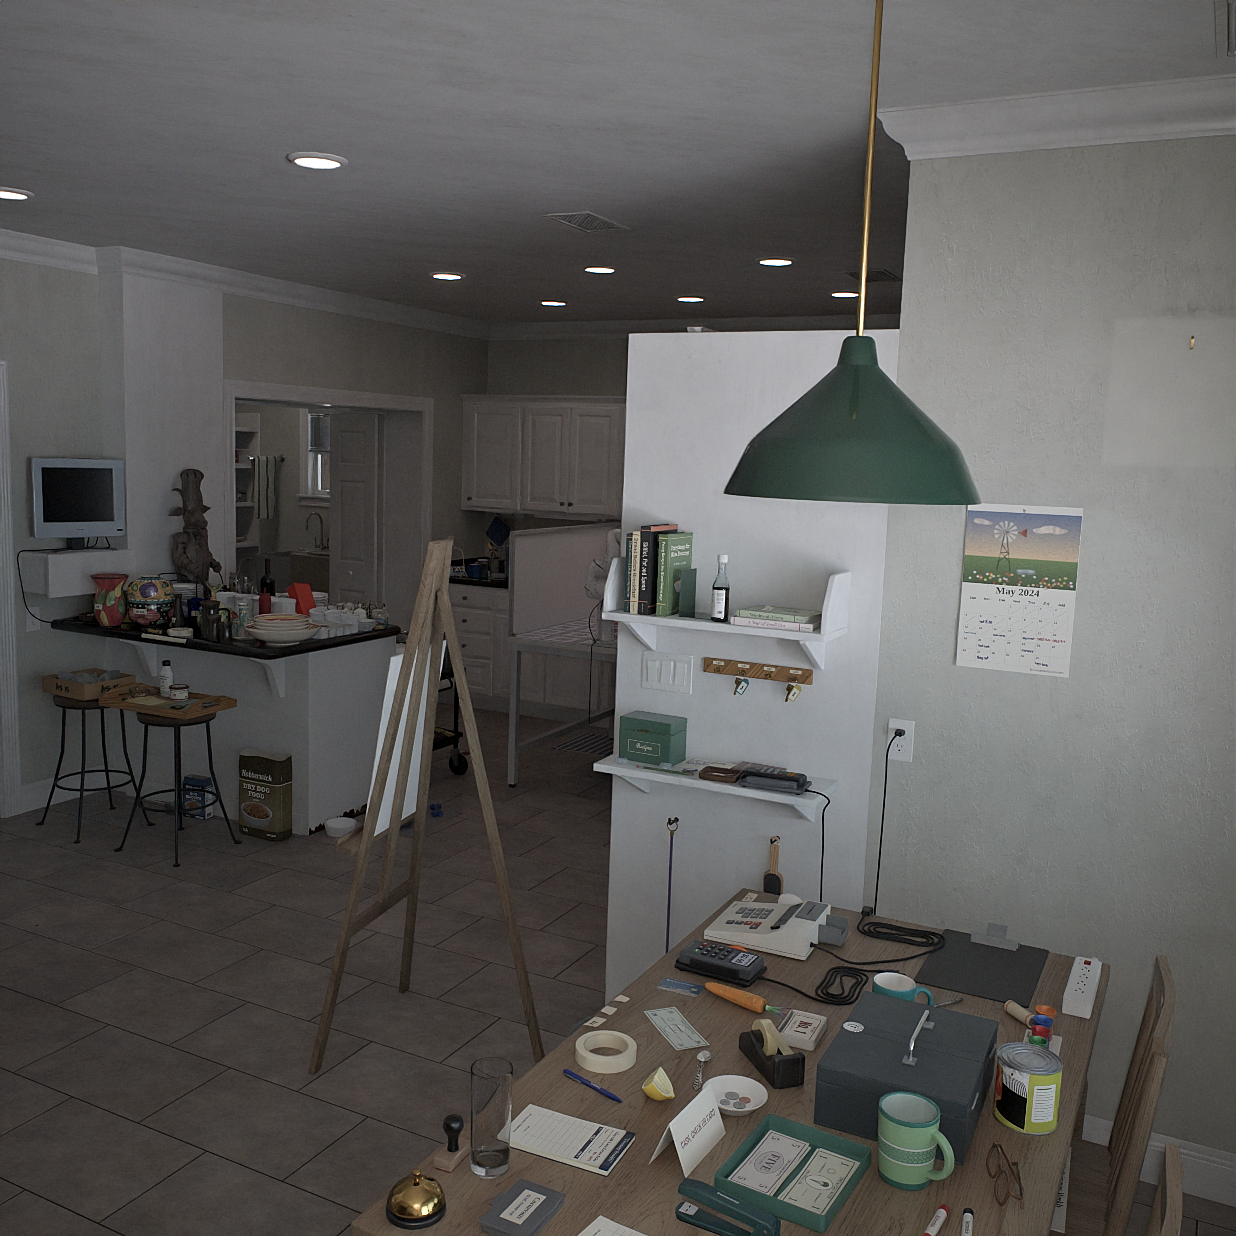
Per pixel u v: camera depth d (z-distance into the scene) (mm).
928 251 3077
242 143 3592
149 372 5930
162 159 3835
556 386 8390
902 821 3262
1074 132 2876
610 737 7514
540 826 5764
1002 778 3127
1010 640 3074
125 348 5790
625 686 3616
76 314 5725
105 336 5832
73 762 5943
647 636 3495
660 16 2431
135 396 5868
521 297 7000
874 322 7264
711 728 3498
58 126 3468
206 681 5713
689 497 3456
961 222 3033
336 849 3384
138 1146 3054
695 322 7790
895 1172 1746
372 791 3405
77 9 2507
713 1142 1841
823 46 2575
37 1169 2944
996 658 3094
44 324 5577
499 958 4255
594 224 4655
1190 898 2946
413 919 3885
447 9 2433
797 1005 2326
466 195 4222
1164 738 2936
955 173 3027
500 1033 3710
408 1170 2992
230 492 6495
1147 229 2840
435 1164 1755
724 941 2600
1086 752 3024
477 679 8190
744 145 3414
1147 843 2979
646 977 2427
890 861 3289
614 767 3398
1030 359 2990
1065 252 2928
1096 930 3057
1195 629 2880
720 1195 1643
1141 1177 3054
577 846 5491
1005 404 3028
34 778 5752
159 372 5985
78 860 5088
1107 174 2867
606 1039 2135
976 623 3109
